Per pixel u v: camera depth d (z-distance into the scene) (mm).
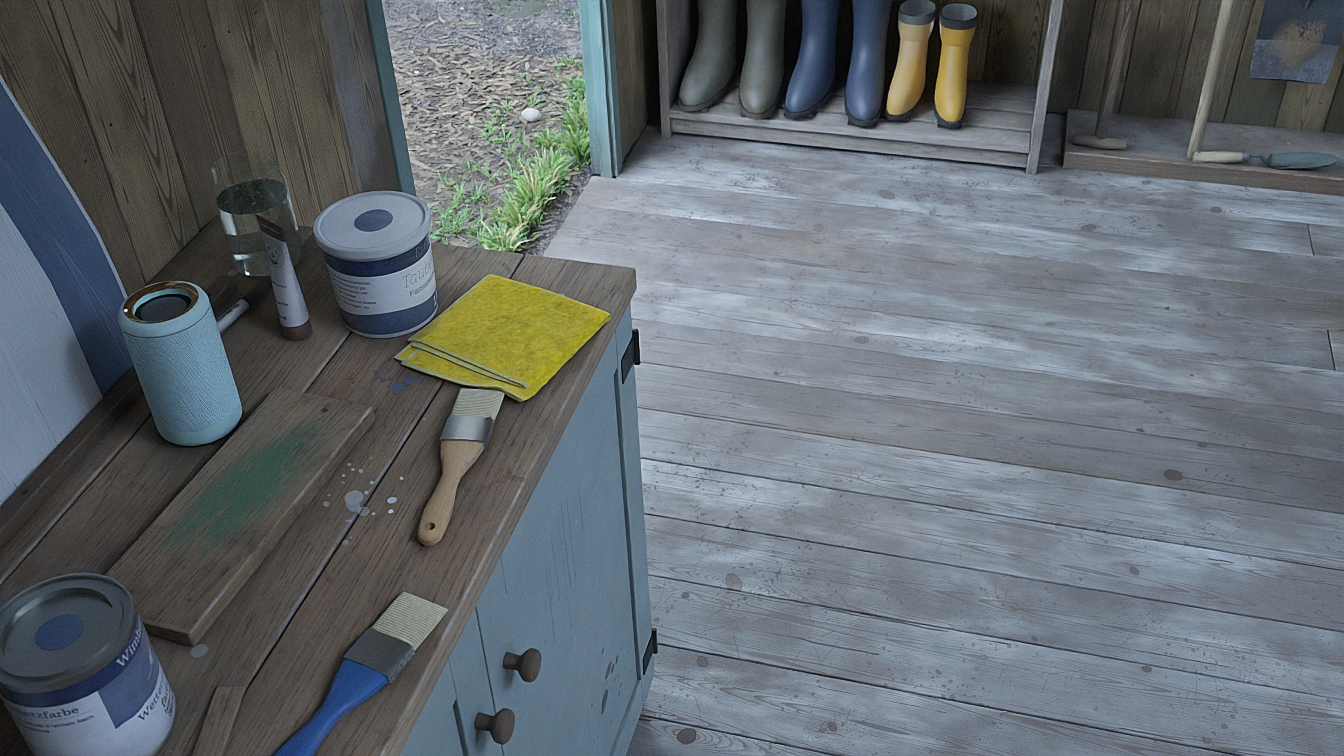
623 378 1521
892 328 2712
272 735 1002
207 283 1487
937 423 2475
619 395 1525
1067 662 2029
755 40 3289
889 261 2904
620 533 1640
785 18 3444
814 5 3215
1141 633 2069
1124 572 2170
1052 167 3201
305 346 1388
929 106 3296
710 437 2464
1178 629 2073
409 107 3555
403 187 2091
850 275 2866
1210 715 1944
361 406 1279
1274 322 2689
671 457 2424
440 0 4131
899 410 2508
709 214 3082
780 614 2122
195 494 1188
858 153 3284
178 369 1201
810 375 2599
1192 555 2195
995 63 3370
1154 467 2363
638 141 3368
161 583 1104
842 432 2464
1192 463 2368
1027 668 2022
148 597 1092
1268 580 2147
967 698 1982
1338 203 3034
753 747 1926
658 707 1987
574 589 1474
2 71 1240
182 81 1508
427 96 3613
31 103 1282
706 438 2462
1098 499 2304
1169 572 2167
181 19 1490
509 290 1444
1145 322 2701
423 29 3961
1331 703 1954
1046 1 3265
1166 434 2431
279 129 1722
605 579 1601
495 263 1501
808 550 2231
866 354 2646
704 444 2449
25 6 1257
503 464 1234
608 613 1639
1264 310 2720
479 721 1193
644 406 2541
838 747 1922
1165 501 2295
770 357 2649
